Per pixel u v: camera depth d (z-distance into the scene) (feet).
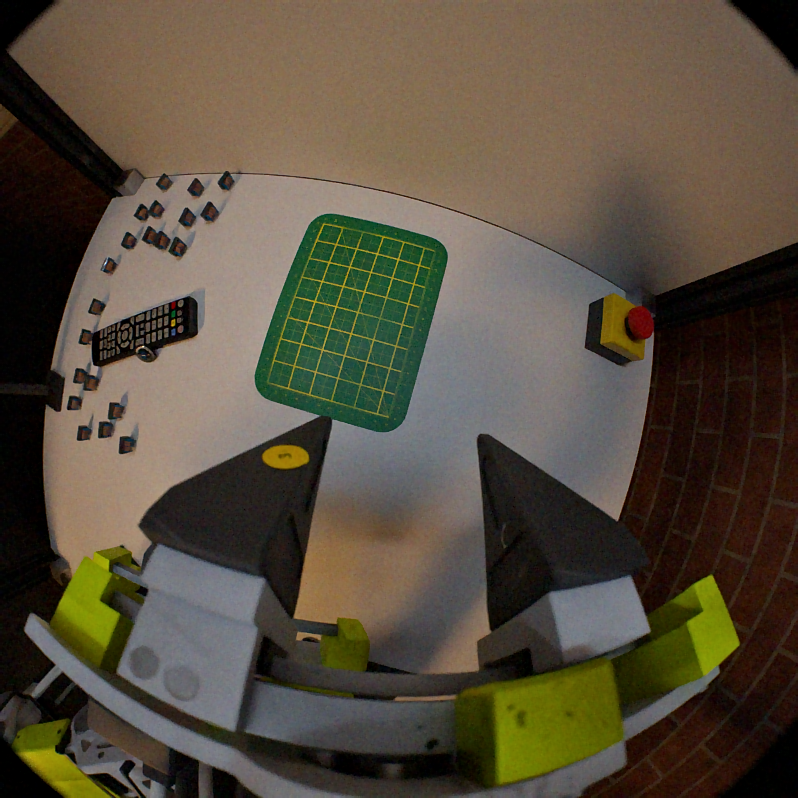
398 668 1.022
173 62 0.336
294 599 0.186
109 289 0.977
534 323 1.090
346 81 0.528
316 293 1.033
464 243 1.081
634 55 0.177
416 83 0.509
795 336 0.551
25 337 3.429
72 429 0.945
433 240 1.065
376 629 1.023
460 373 1.066
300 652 0.382
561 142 0.558
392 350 1.045
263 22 0.283
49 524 0.899
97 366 0.968
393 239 1.055
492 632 0.181
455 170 0.845
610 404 1.107
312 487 0.248
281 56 0.420
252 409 1.018
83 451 0.949
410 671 1.025
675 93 0.199
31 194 1.128
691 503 1.236
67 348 0.950
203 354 1.010
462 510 1.056
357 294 1.042
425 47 0.379
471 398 1.067
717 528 0.950
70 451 0.940
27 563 0.620
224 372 1.014
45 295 3.508
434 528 1.048
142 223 0.994
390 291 1.050
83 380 0.929
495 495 0.248
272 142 0.824
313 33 0.346
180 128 0.676
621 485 1.105
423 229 1.072
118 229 0.982
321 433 0.273
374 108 0.630
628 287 1.092
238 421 1.014
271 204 1.038
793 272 0.256
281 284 1.034
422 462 1.051
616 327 0.930
